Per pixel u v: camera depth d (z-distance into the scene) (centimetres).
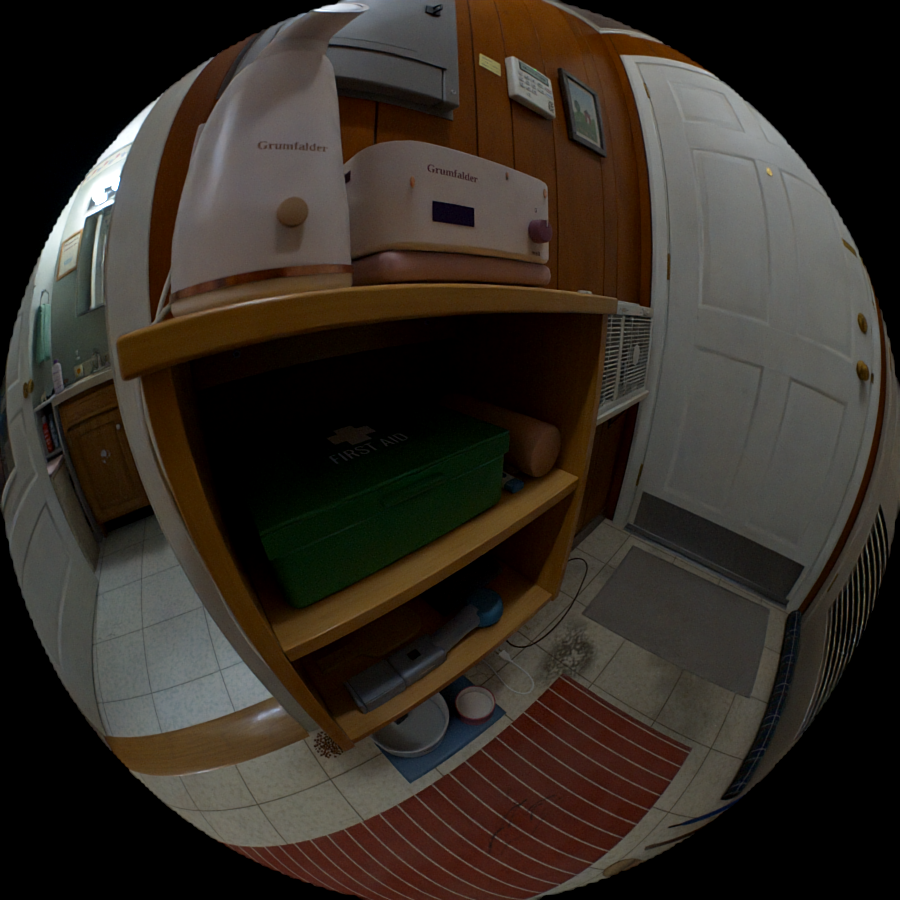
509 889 17.2
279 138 10.4
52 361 83.6
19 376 32.3
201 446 20.1
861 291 26.0
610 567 114.4
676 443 108.2
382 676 34.9
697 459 102.8
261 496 22.7
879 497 29.1
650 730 55.2
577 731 60.6
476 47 31.5
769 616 74.4
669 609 91.4
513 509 35.4
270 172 11.0
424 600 50.1
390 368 47.3
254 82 7.7
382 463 27.4
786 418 71.5
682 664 71.1
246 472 25.9
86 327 99.3
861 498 44.4
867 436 40.3
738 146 44.0
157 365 9.8
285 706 53.3
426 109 34.7
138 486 120.9
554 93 47.5
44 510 51.7
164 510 31.5
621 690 69.5
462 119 39.3
